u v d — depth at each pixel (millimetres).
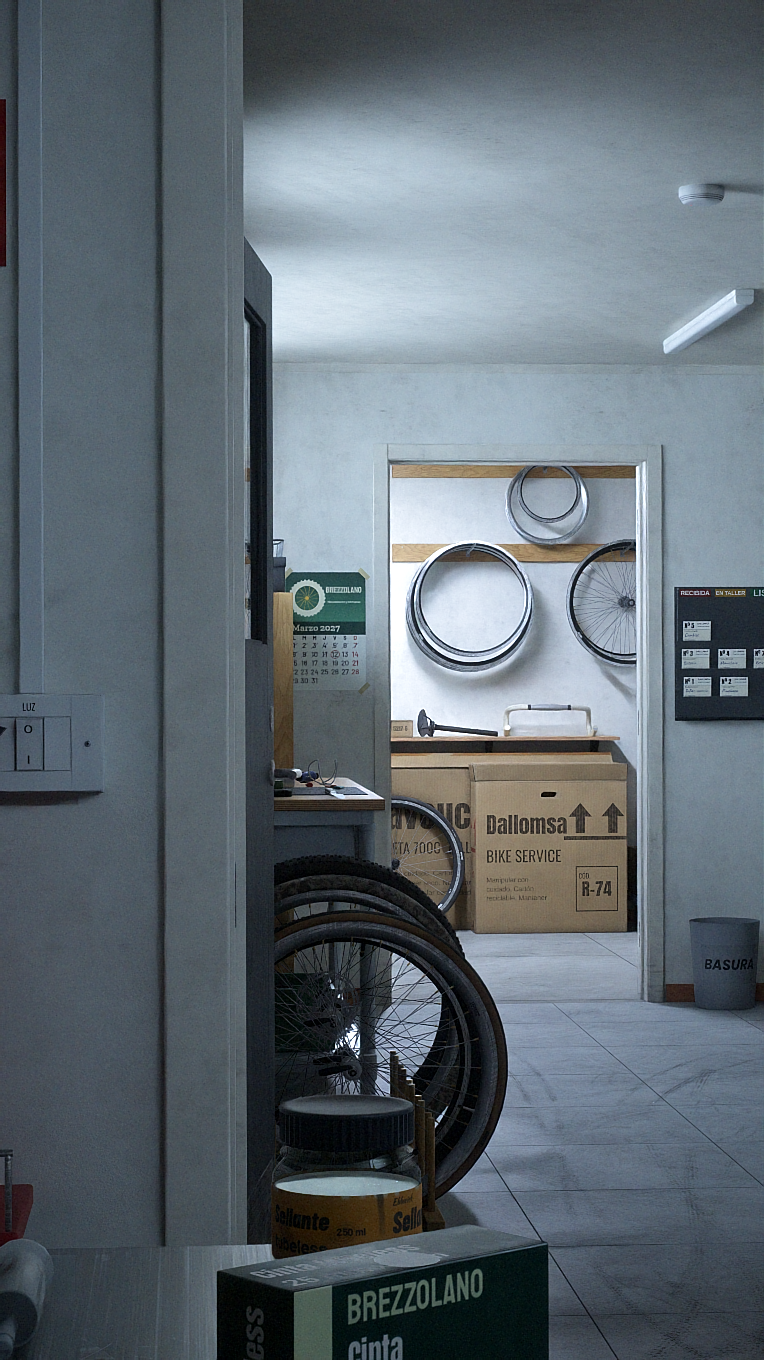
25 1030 2202
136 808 2209
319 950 9786
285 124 5619
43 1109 2203
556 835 12620
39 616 2192
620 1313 4991
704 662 9860
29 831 2202
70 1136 2204
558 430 9858
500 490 13162
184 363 2201
